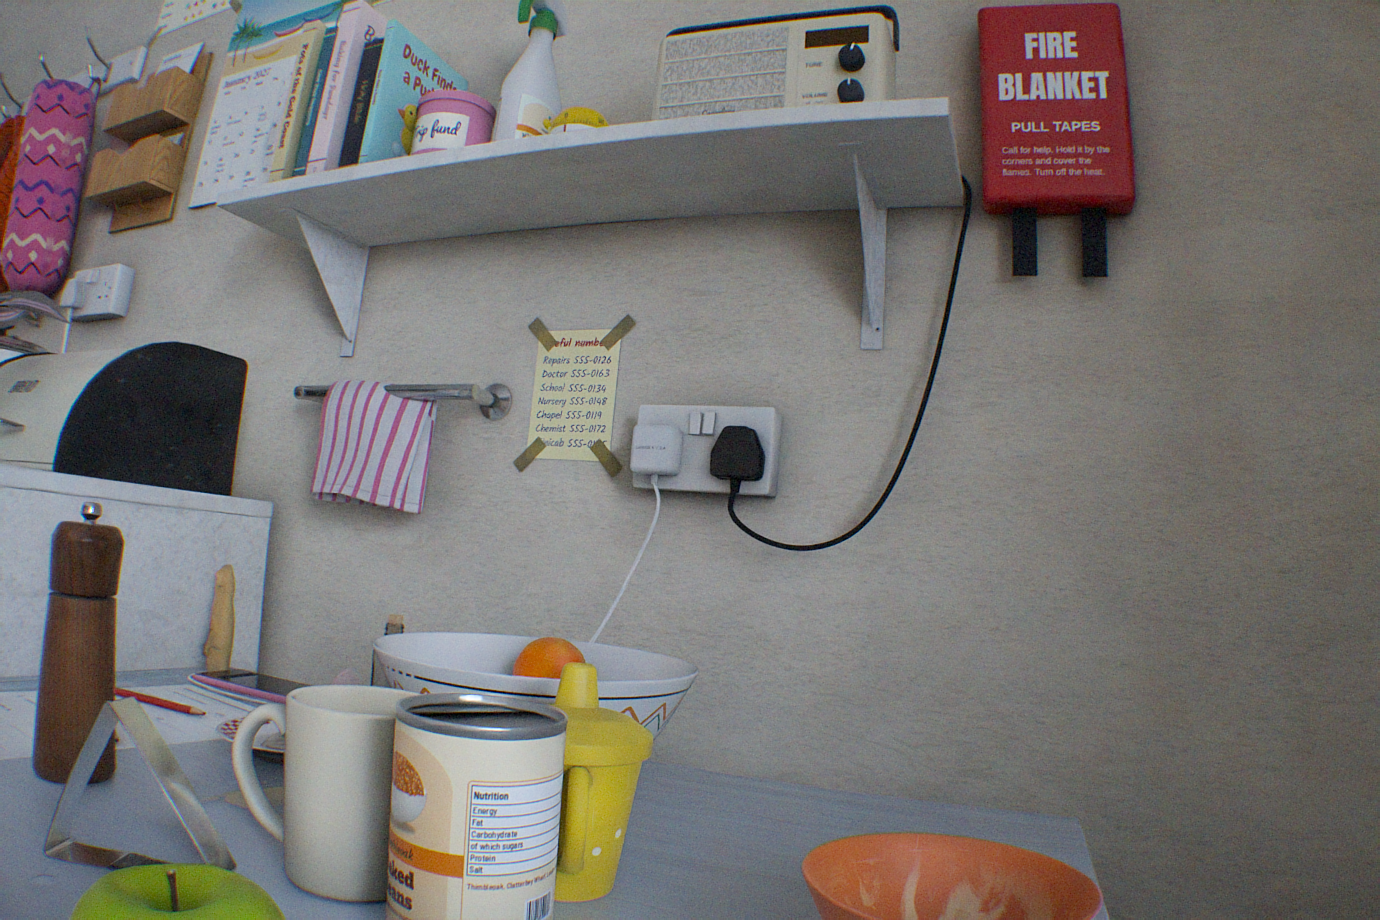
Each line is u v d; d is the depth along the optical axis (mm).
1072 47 780
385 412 975
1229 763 691
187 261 1267
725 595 884
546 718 386
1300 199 721
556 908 410
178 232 1288
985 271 829
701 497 906
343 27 959
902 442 839
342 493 957
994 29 811
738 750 858
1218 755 696
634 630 915
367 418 975
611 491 944
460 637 743
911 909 383
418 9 1155
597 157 815
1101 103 764
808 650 847
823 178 818
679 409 890
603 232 989
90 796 451
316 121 963
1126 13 801
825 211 896
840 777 819
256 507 1073
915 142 723
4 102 1650
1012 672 775
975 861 392
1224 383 734
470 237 1058
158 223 1315
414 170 865
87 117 1360
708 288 933
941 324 839
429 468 1035
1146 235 775
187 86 1292
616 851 433
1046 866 368
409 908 328
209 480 1014
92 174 1313
